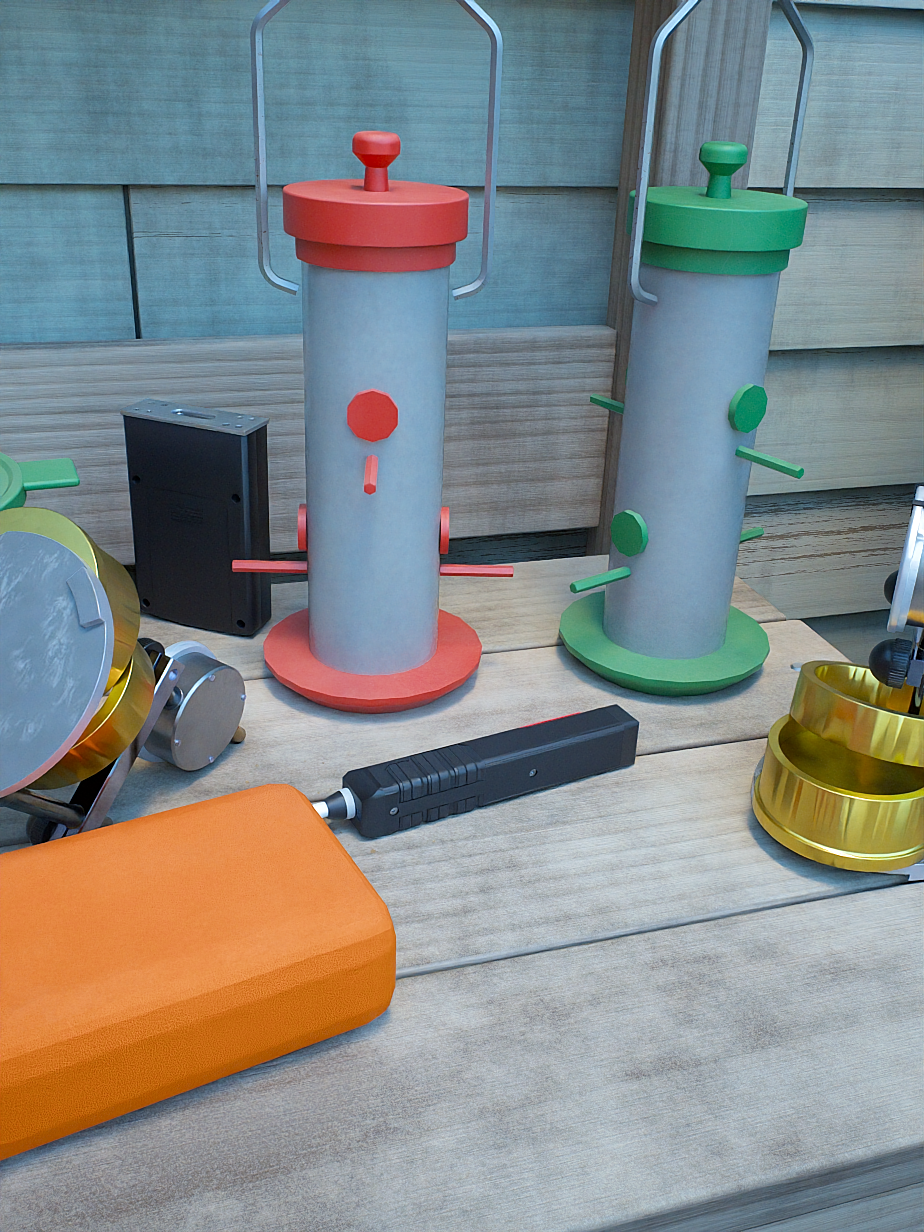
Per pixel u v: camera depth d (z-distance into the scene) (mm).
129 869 408
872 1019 427
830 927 471
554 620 706
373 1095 388
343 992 392
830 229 870
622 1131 379
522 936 459
